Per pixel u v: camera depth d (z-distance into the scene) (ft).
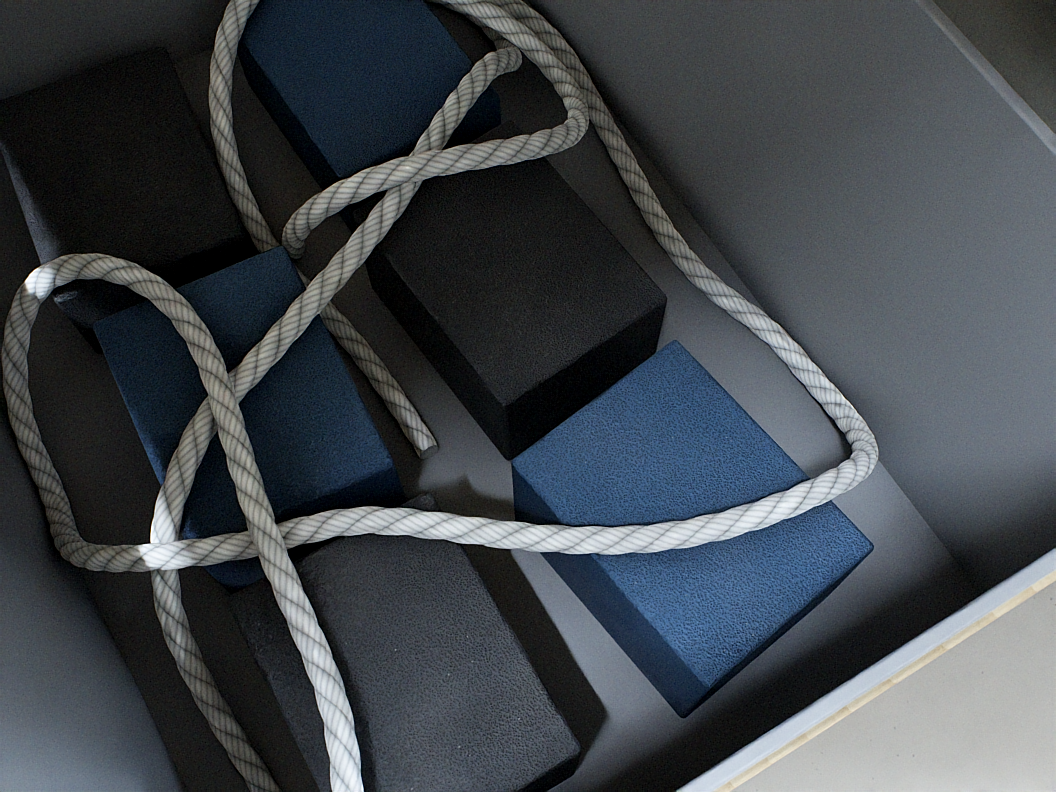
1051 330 0.922
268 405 1.143
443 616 1.035
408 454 1.305
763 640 1.033
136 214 1.259
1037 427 1.006
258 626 1.030
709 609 1.041
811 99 1.060
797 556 1.060
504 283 1.196
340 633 1.029
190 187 1.272
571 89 1.371
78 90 1.317
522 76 1.496
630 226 1.417
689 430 1.103
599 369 1.237
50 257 1.238
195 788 1.172
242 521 1.100
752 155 1.211
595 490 1.080
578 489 1.080
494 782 0.984
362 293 1.379
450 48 1.345
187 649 1.124
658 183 1.440
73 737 0.908
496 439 1.275
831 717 1.235
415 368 1.344
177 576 1.100
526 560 1.263
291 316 1.145
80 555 1.100
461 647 1.026
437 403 1.328
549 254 1.209
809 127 1.087
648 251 1.404
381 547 1.058
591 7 1.376
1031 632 2.012
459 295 1.190
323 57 1.338
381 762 0.989
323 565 1.051
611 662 1.223
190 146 1.291
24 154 1.285
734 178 1.274
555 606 1.244
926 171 0.962
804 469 1.305
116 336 1.168
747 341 1.362
